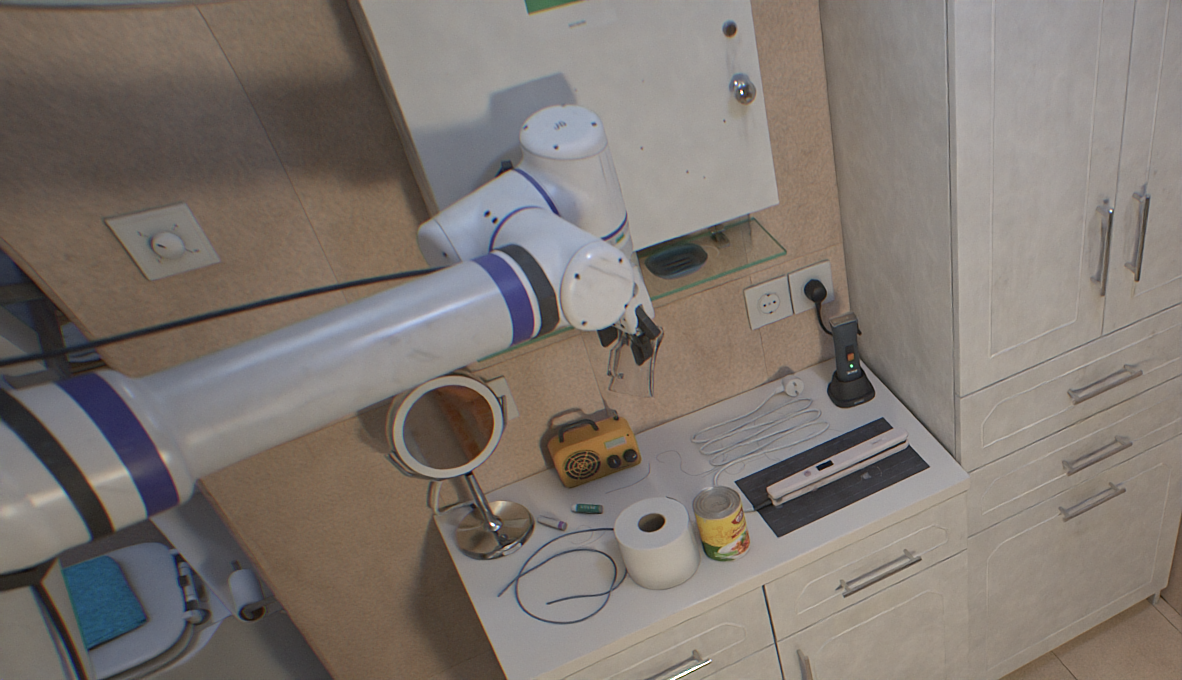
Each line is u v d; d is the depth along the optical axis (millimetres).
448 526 1841
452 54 1278
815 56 1730
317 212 1458
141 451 914
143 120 1293
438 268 1194
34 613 1047
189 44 1272
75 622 1104
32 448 868
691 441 1980
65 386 907
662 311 1867
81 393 903
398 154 1471
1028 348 1862
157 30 1253
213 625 2231
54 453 875
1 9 1201
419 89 1282
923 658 2217
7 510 859
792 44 1696
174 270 1395
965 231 1620
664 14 1391
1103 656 2682
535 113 1313
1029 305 1797
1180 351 2118
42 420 880
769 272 1939
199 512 1996
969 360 1799
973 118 1501
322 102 1379
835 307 2071
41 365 1405
